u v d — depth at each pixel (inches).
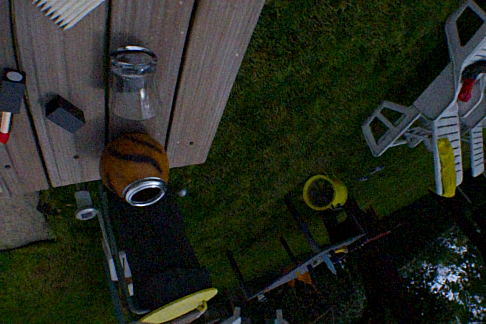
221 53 13.06
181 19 10.72
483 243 400.52
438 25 69.59
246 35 12.87
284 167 94.49
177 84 13.62
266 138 77.54
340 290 324.29
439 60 86.12
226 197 93.43
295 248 269.87
